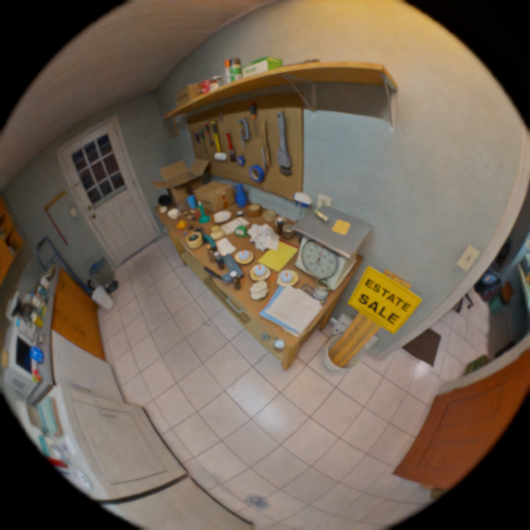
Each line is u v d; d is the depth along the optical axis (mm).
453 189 360
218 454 767
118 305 1764
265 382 1200
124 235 2184
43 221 1014
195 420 967
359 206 744
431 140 333
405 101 310
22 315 410
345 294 1157
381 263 810
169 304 1765
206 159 1436
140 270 2173
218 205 1261
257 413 1026
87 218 1590
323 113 576
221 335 1508
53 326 656
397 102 335
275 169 963
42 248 1102
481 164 209
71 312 1026
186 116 1269
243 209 1300
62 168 980
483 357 598
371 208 701
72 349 756
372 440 712
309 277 819
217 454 766
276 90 626
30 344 341
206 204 1292
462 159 270
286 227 974
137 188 1997
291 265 880
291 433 890
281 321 652
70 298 1124
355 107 466
